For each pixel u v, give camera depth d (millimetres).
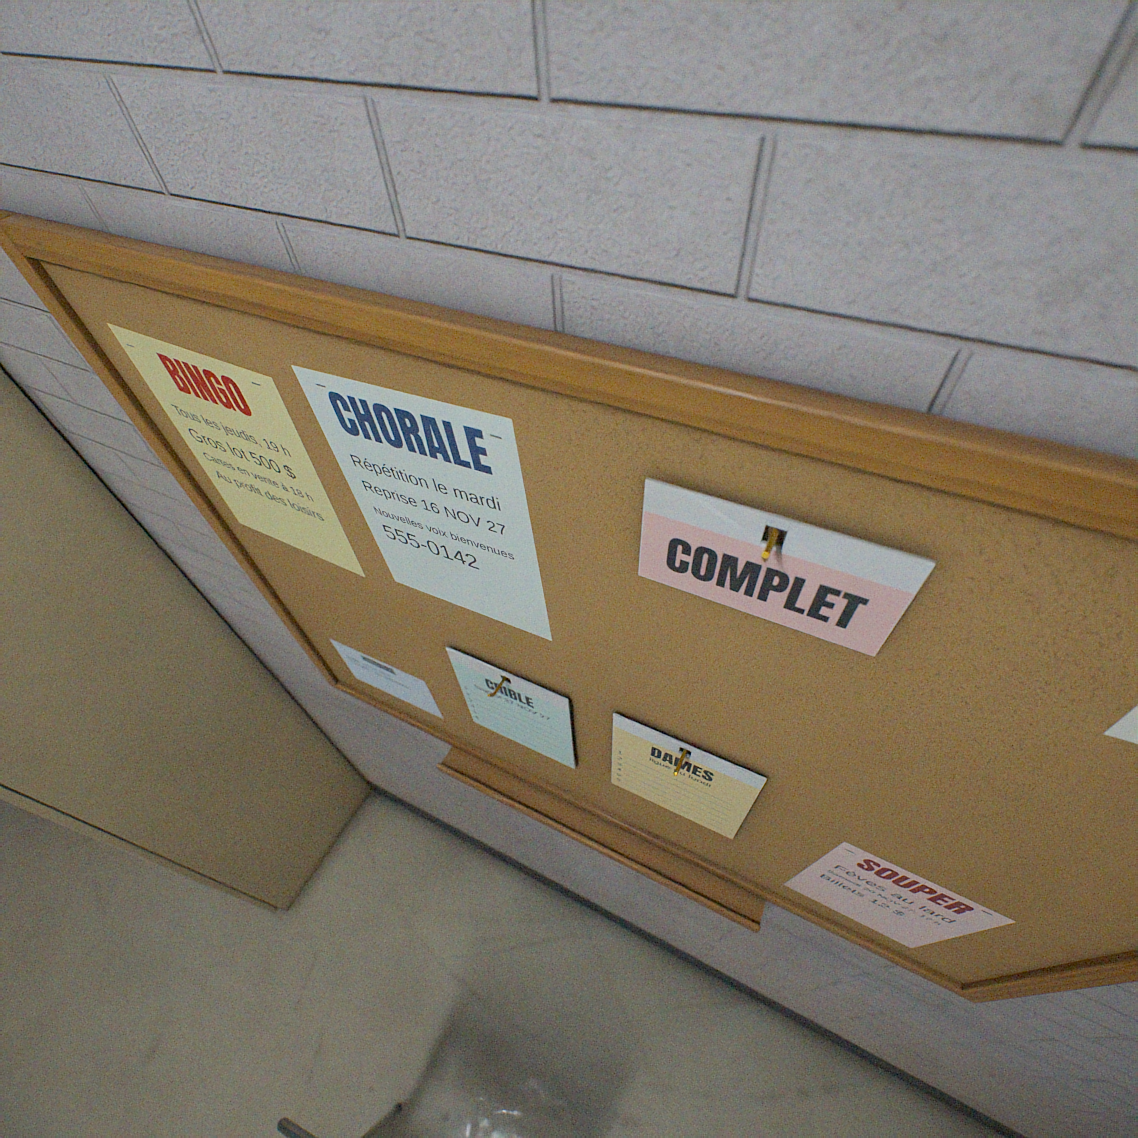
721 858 901
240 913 1853
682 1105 1531
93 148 429
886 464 305
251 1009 1696
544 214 313
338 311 405
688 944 1559
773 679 503
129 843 1241
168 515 947
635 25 240
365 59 297
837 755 544
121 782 1174
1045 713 392
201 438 663
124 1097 1586
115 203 461
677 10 231
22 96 423
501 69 273
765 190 261
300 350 470
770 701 530
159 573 1102
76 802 1103
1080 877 510
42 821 2058
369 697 1140
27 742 990
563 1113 1530
